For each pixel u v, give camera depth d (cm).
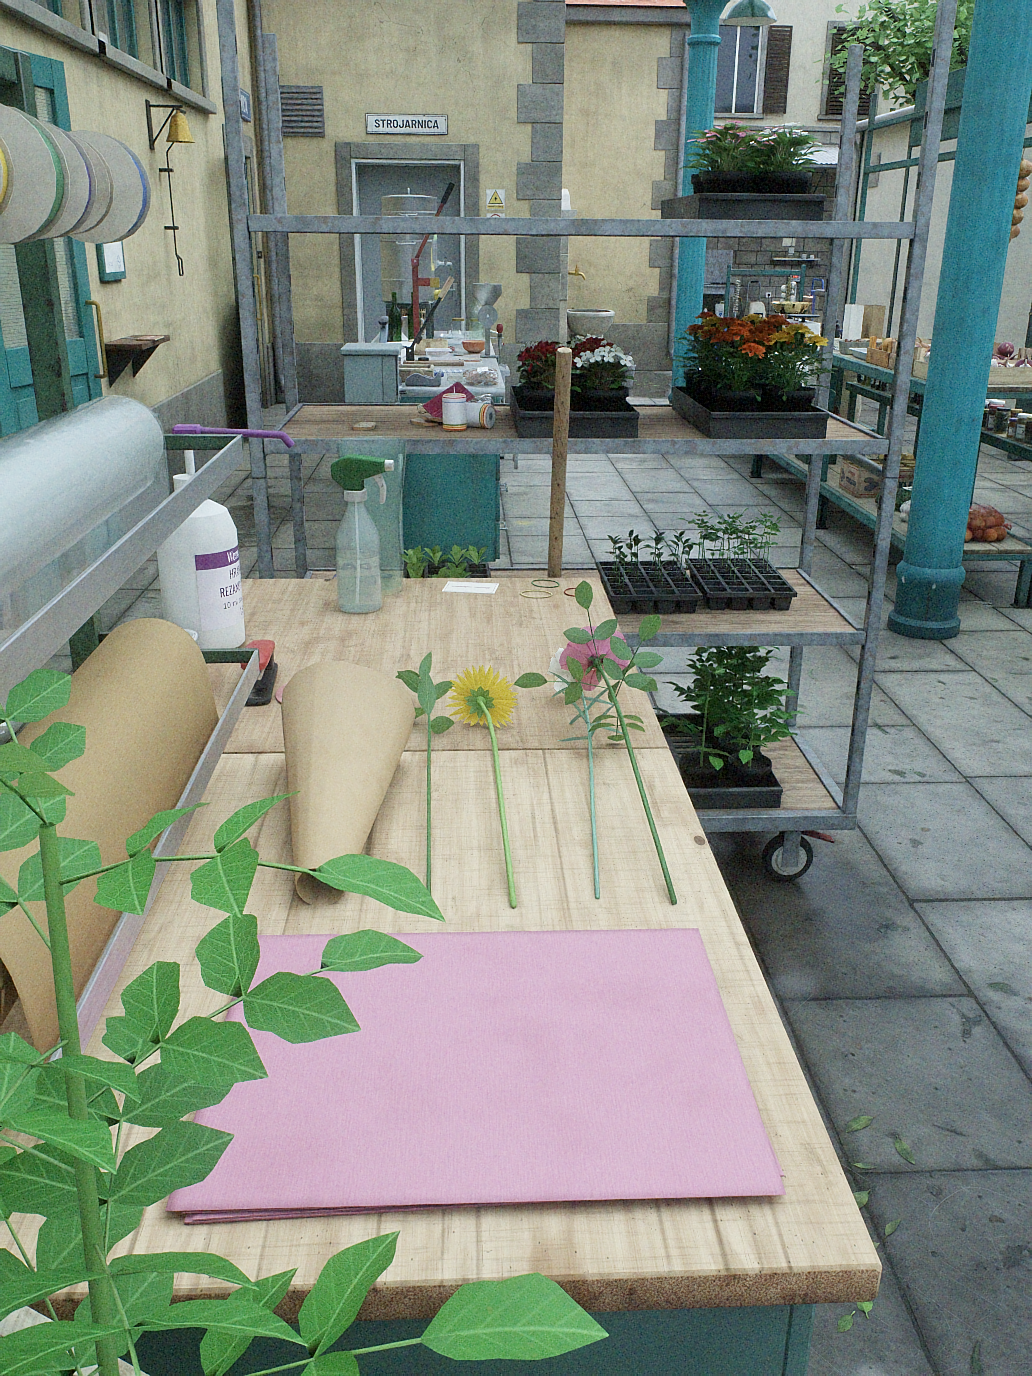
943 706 395.0
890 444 242.6
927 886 284.1
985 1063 222.8
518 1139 76.4
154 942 98.9
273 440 235.5
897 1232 184.5
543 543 602.3
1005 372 473.9
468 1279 67.2
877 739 368.1
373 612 187.0
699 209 229.0
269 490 722.0
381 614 186.0
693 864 112.2
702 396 267.3
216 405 836.3
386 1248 39.8
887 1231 184.5
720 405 246.5
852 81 266.0
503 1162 74.5
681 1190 72.5
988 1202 190.5
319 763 112.8
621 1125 77.7
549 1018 88.4
